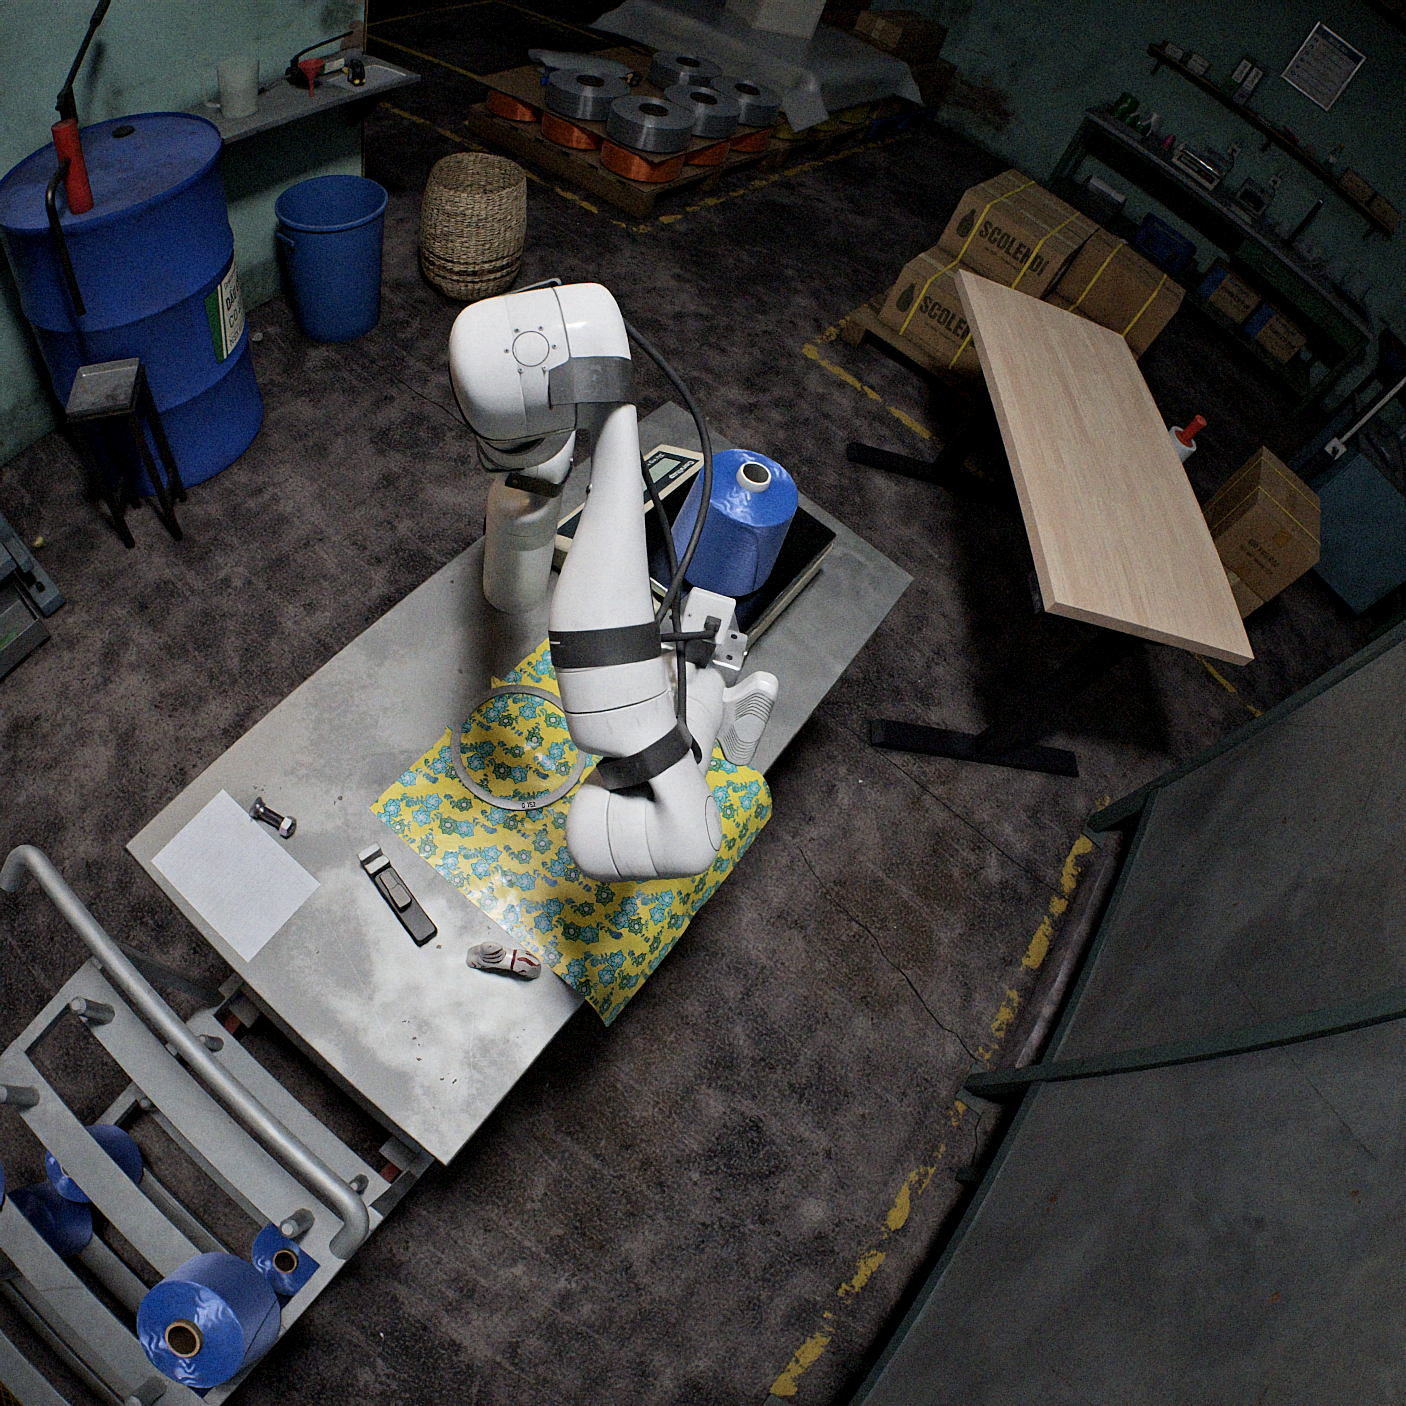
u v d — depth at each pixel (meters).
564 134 2.914
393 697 0.994
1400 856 0.959
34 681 1.583
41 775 1.500
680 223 3.102
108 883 1.456
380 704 0.985
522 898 0.924
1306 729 1.436
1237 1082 0.995
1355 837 1.093
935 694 2.262
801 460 2.561
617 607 0.478
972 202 2.600
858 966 1.834
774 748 1.106
